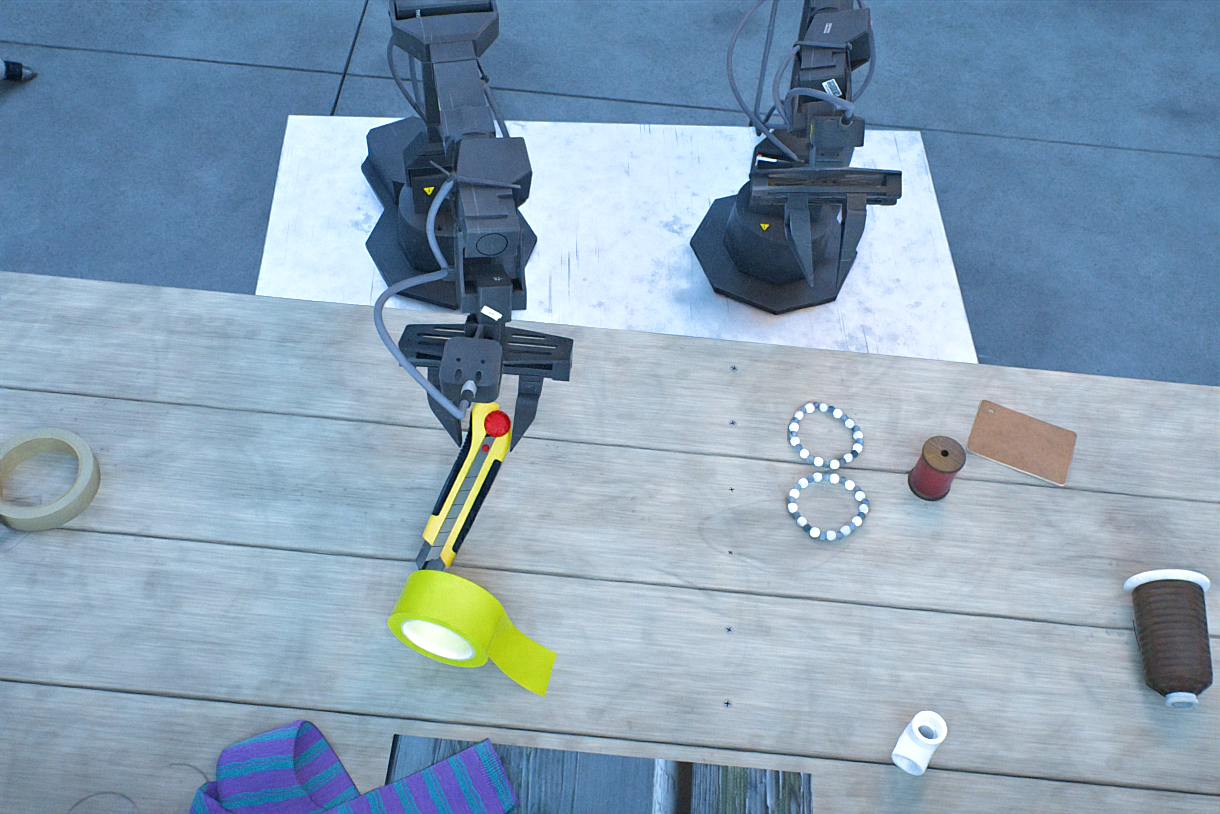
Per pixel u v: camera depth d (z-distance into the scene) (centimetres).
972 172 269.3
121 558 109.3
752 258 151.6
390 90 274.2
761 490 117.2
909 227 161.8
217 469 115.2
